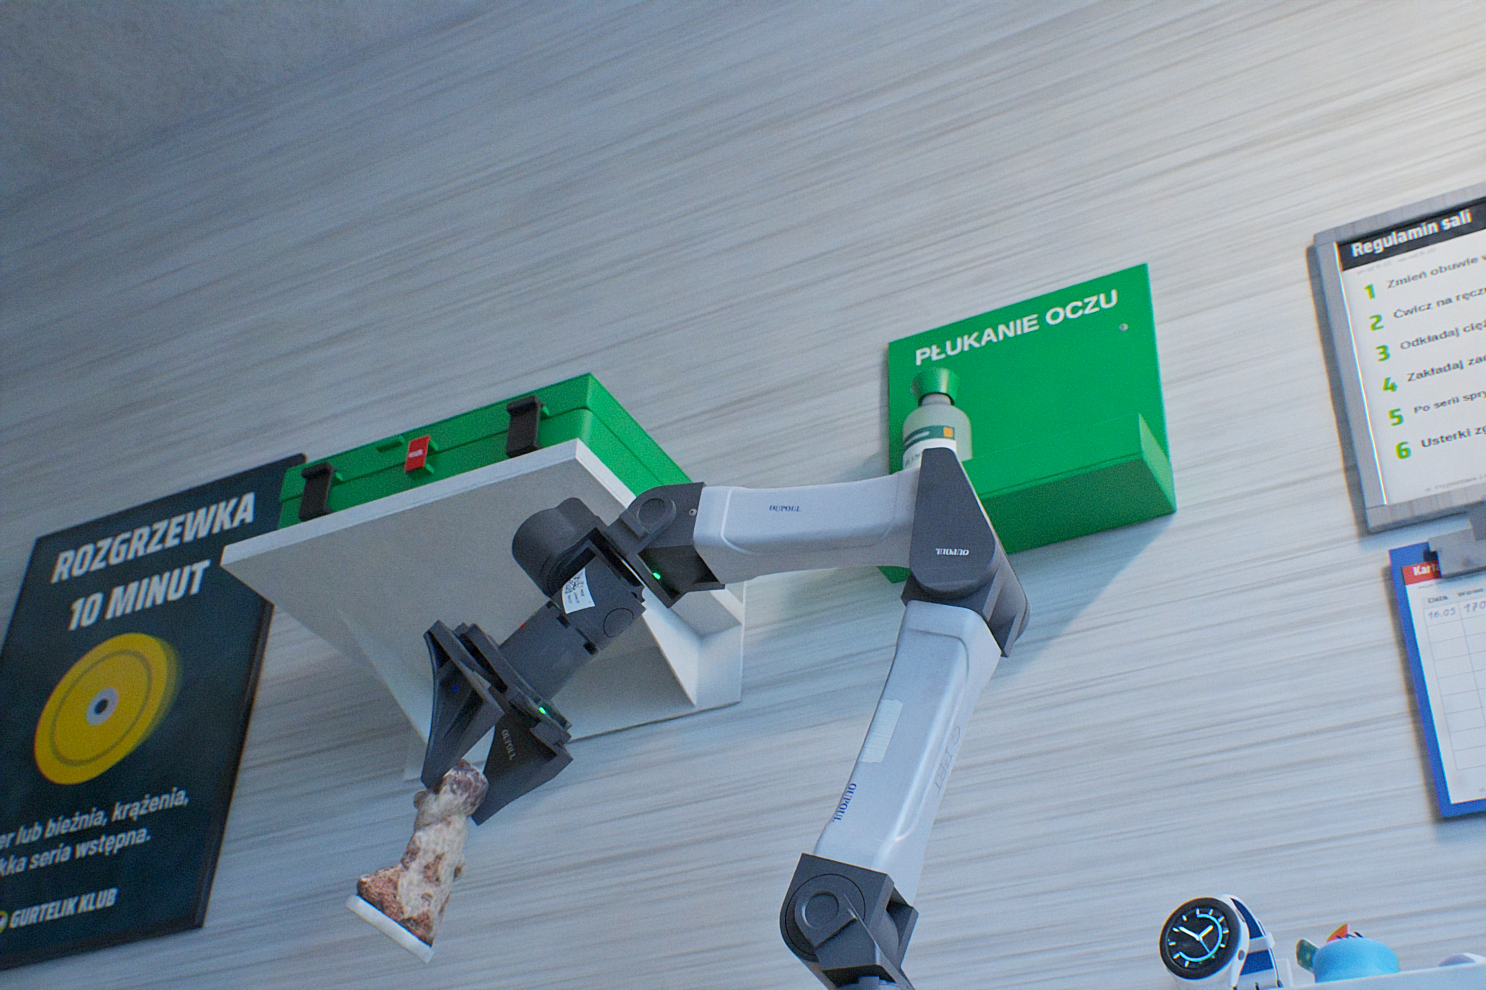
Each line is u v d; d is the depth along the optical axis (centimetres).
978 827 159.0
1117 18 204.6
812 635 178.9
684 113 233.6
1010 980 150.2
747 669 180.6
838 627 177.9
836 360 197.3
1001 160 201.5
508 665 138.3
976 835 158.7
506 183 244.2
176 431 250.0
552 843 180.7
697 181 225.1
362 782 197.7
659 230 223.6
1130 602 163.7
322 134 273.2
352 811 196.2
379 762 198.1
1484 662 144.4
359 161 264.4
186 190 283.3
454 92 262.1
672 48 242.4
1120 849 151.7
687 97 235.1
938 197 203.2
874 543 134.5
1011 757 161.1
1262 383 169.5
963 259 196.3
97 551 241.2
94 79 288.8
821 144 217.6
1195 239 182.4
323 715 206.3
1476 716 142.4
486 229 240.9
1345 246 172.5
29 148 301.4
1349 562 155.6
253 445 240.0
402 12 275.6
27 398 272.8
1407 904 138.5
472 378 225.7
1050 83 204.2
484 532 171.3
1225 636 157.4
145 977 197.7
